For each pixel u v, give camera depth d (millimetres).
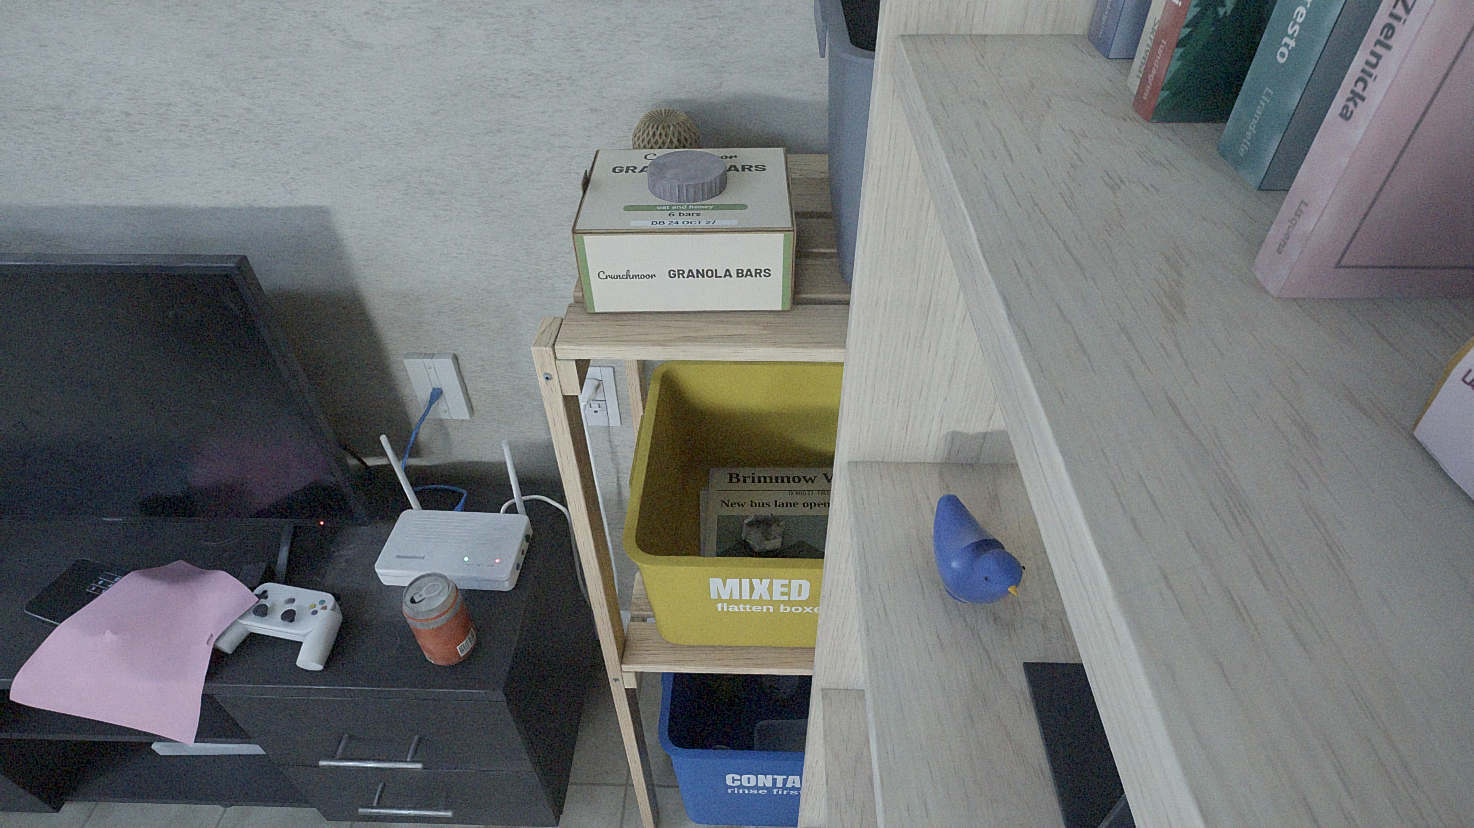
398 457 1269
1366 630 119
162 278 833
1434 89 153
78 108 898
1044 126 262
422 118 894
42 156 939
